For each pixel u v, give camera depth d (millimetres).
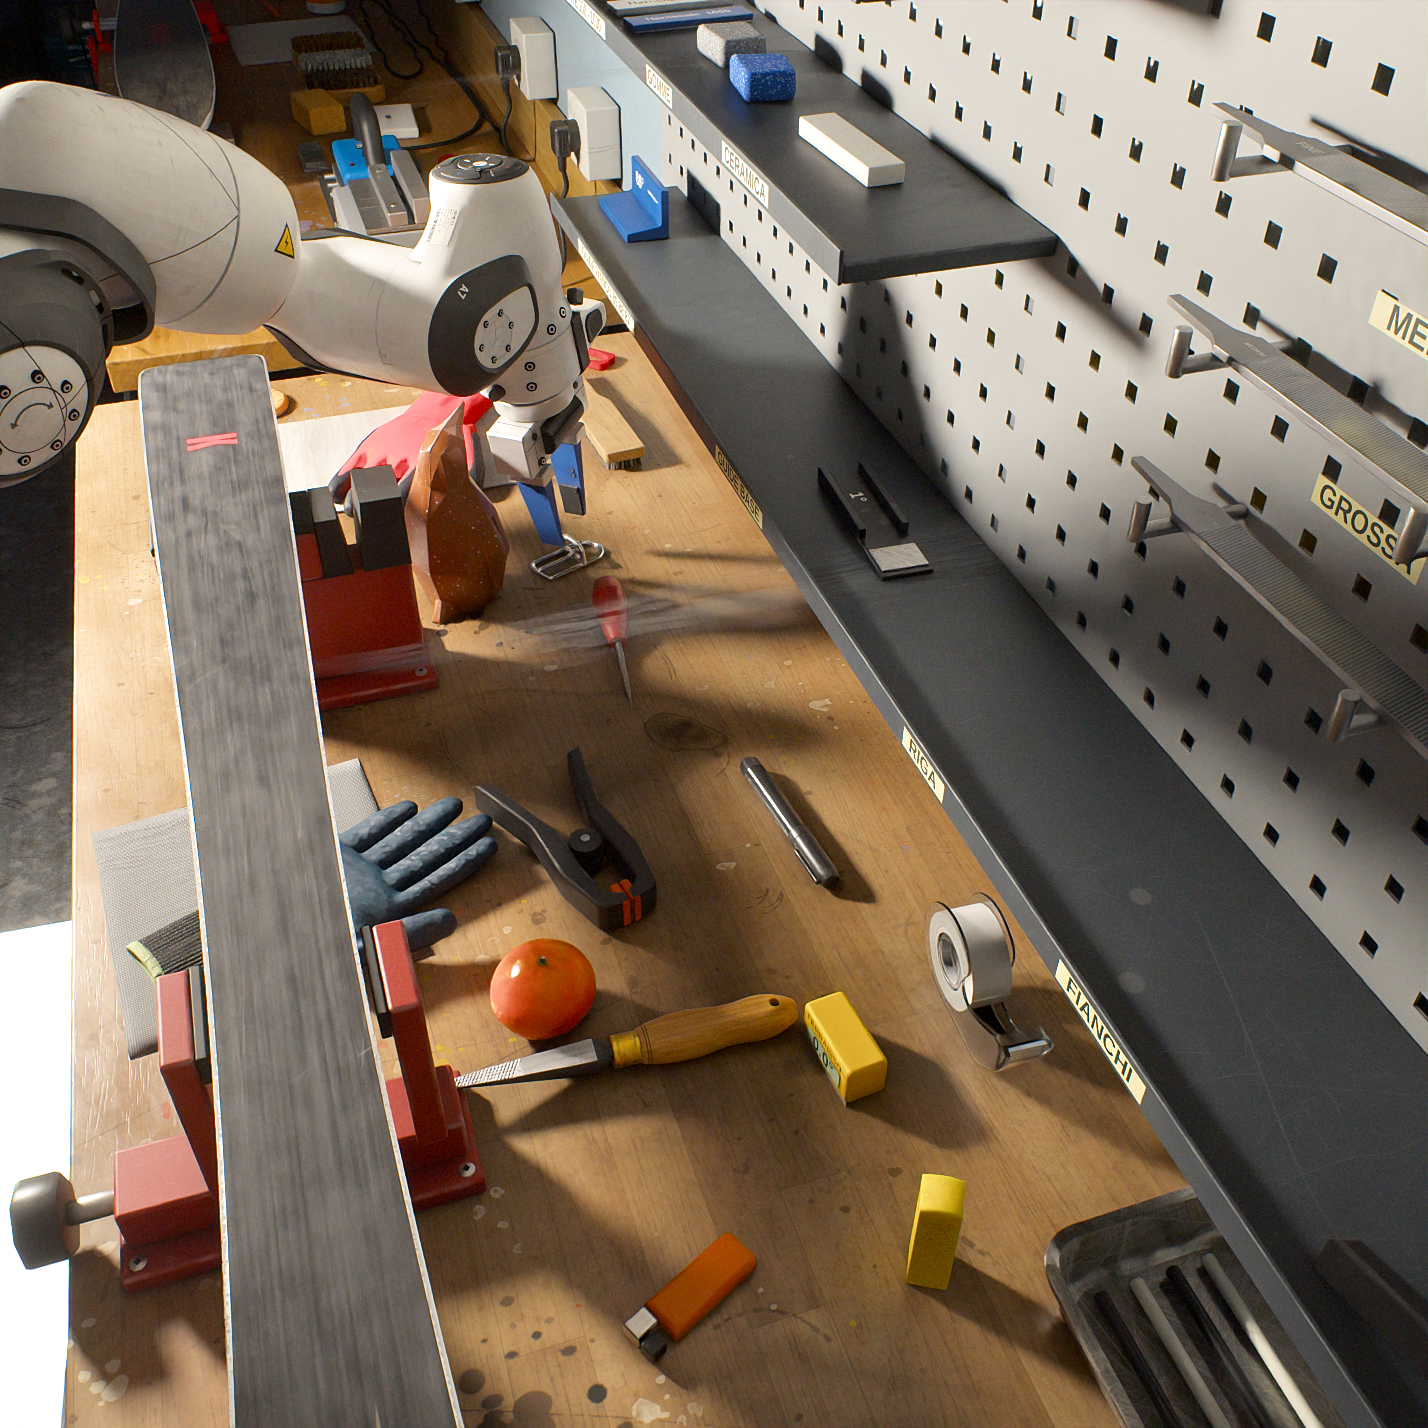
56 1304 849
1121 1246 764
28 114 677
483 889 980
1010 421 893
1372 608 616
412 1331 571
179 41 1939
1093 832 746
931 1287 763
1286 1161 598
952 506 989
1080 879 720
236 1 2717
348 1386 554
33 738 2450
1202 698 752
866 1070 836
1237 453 683
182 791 1052
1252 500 681
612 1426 707
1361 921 666
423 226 1671
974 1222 793
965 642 870
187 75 1849
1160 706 792
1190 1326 748
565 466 1234
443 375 988
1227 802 749
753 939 948
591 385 1544
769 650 1189
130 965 924
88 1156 819
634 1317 738
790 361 1154
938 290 981
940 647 866
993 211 820
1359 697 552
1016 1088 861
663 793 1055
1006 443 899
